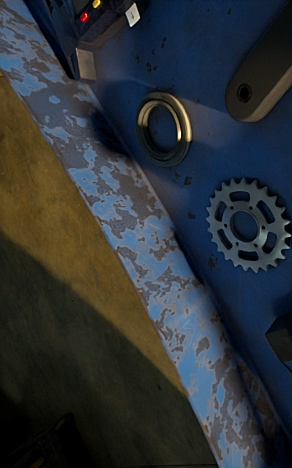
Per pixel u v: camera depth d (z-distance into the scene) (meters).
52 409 2.898
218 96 0.193
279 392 0.224
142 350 1.899
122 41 0.228
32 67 0.238
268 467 0.209
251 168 0.192
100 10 0.209
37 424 3.172
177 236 0.246
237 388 0.218
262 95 0.157
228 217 0.207
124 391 2.125
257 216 0.193
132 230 0.221
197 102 0.203
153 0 0.204
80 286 2.163
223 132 0.197
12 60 0.230
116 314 1.982
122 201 0.228
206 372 0.207
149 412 1.995
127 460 2.280
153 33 0.210
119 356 2.071
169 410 1.862
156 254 0.224
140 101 0.225
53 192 2.051
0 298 3.037
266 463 0.209
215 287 0.238
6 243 2.667
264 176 0.187
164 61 0.211
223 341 0.228
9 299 2.925
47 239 2.265
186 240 0.244
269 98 0.157
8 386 3.433
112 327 2.044
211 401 0.201
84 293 2.155
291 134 0.171
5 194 2.440
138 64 0.225
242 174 0.197
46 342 2.689
